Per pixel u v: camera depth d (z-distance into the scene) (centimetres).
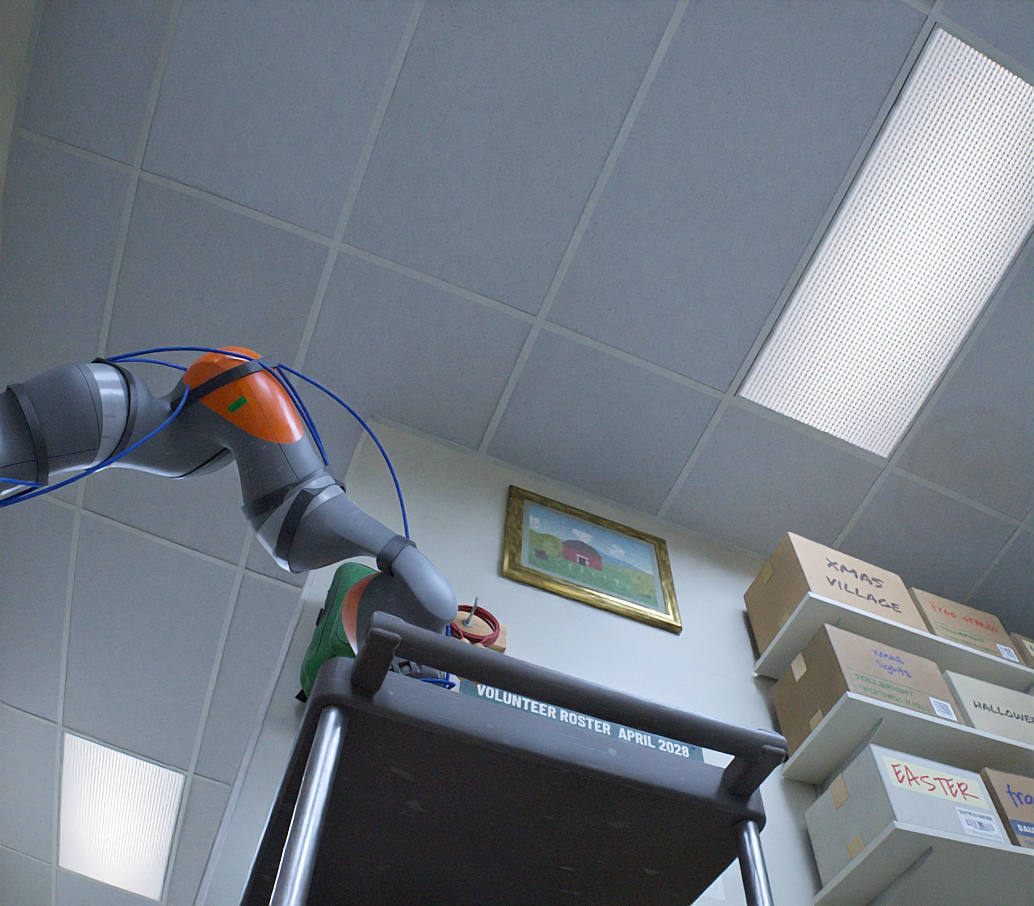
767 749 75.3
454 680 183.5
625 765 76.2
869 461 264.6
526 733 74.9
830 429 259.3
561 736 76.2
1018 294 236.0
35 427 94.6
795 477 268.4
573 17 203.1
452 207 228.1
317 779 63.3
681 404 256.4
